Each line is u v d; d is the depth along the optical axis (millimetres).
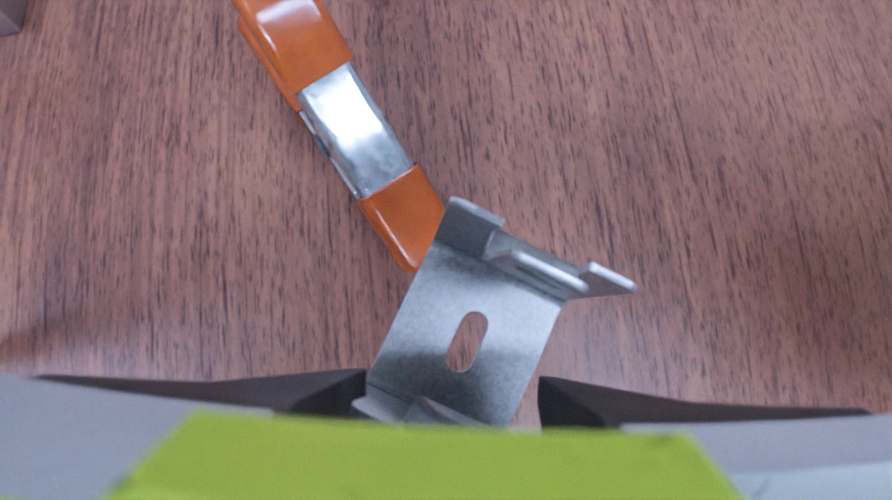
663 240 258
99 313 244
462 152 266
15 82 271
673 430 56
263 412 58
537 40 281
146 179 260
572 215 260
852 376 245
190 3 283
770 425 57
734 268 256
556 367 244
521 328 154
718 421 64
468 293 154
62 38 278
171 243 253
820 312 252
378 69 275
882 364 246
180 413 56
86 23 280
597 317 249
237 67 274
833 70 283
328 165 263
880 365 246
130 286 248
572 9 285
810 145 272
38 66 274
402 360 150
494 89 274
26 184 258
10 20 268
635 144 269
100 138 264
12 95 269
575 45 280
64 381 66
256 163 262
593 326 248
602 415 66
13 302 244
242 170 262
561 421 91
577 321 249
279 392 74
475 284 154
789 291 254
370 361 243
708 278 254
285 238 255
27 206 255
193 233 254
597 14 285
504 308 154
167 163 262
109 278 248
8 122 266
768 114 275
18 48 276
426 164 264
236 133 266
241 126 267
